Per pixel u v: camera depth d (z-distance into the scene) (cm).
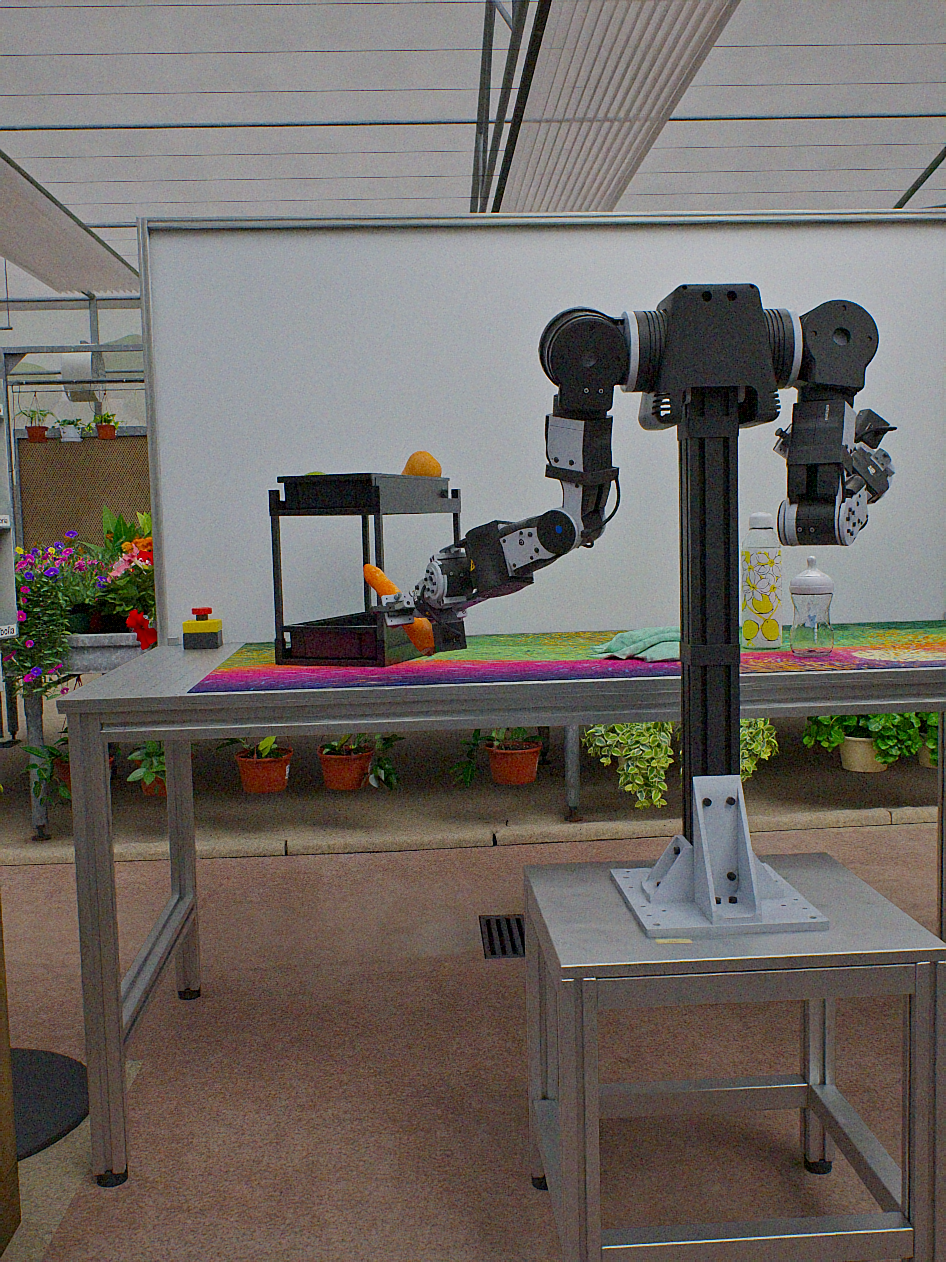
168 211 899.1
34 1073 213.6
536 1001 173.1
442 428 249.2
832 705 180.5
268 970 266.2
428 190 879.4
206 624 239.3
